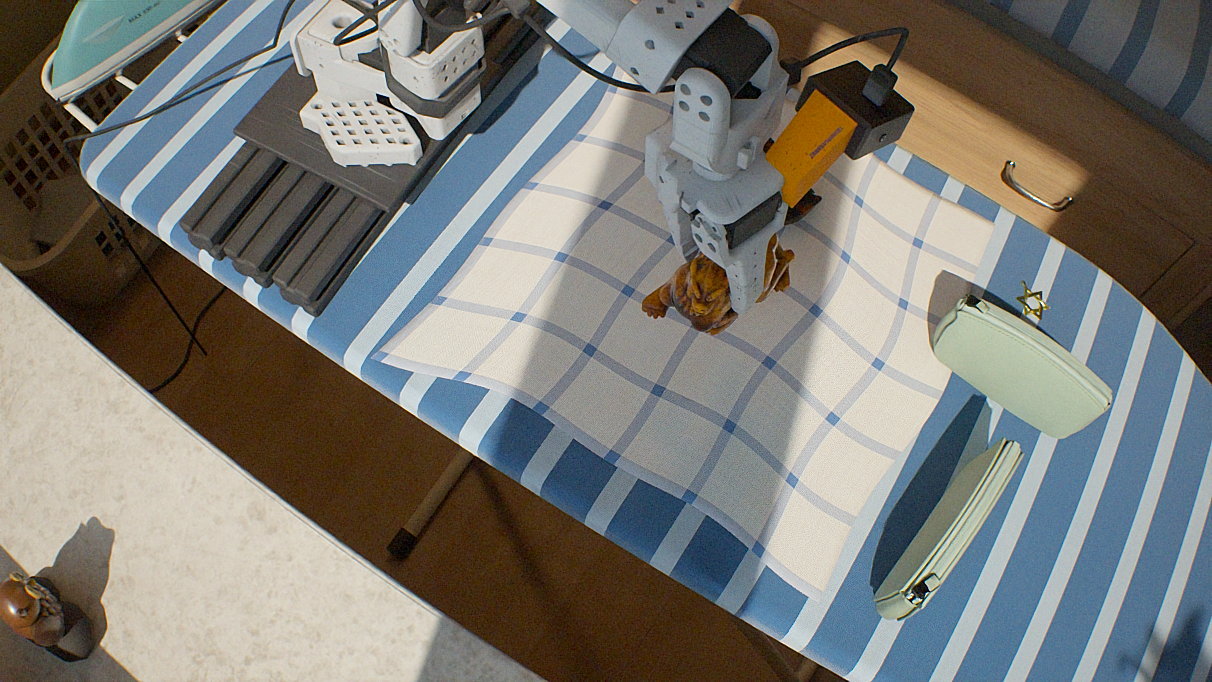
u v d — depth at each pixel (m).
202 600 0.536
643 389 0.581
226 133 0.652
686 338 0.597
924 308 0.616
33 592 0.463
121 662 0.514
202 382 1.498
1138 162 1.399
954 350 0.568
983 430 0.580
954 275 0.628
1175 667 0.512
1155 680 0.509
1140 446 0.580
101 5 0.648
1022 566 0.541
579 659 1.344
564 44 0.699
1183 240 1.457
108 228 1.409
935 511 0.523
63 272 1.365
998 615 0.528
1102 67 1.306
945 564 0.469
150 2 0.675
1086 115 1.398
